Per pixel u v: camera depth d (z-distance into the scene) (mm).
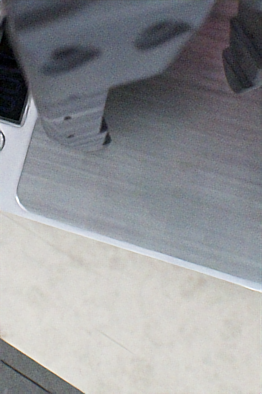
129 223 159
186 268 175
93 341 174
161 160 161
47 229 182
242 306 171
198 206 158
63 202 162
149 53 54
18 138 171
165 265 176
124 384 171
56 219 162
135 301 175
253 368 168
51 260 180
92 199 162
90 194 162
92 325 175
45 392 906
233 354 169
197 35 167
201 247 156
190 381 169
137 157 162
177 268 175
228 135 161
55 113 91
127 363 172
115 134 164
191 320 172
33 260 181
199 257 155
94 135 108
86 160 164
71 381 173
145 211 159
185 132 162
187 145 161
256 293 171
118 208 160
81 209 161
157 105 165
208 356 170
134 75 62
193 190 159
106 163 163
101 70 55
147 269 176
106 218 160
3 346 927
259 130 160
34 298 178
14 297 179
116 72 58
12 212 167
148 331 173
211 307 172
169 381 169
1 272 181
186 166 160
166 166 161
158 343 172
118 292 176
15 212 167
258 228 155
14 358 921
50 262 180
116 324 174
